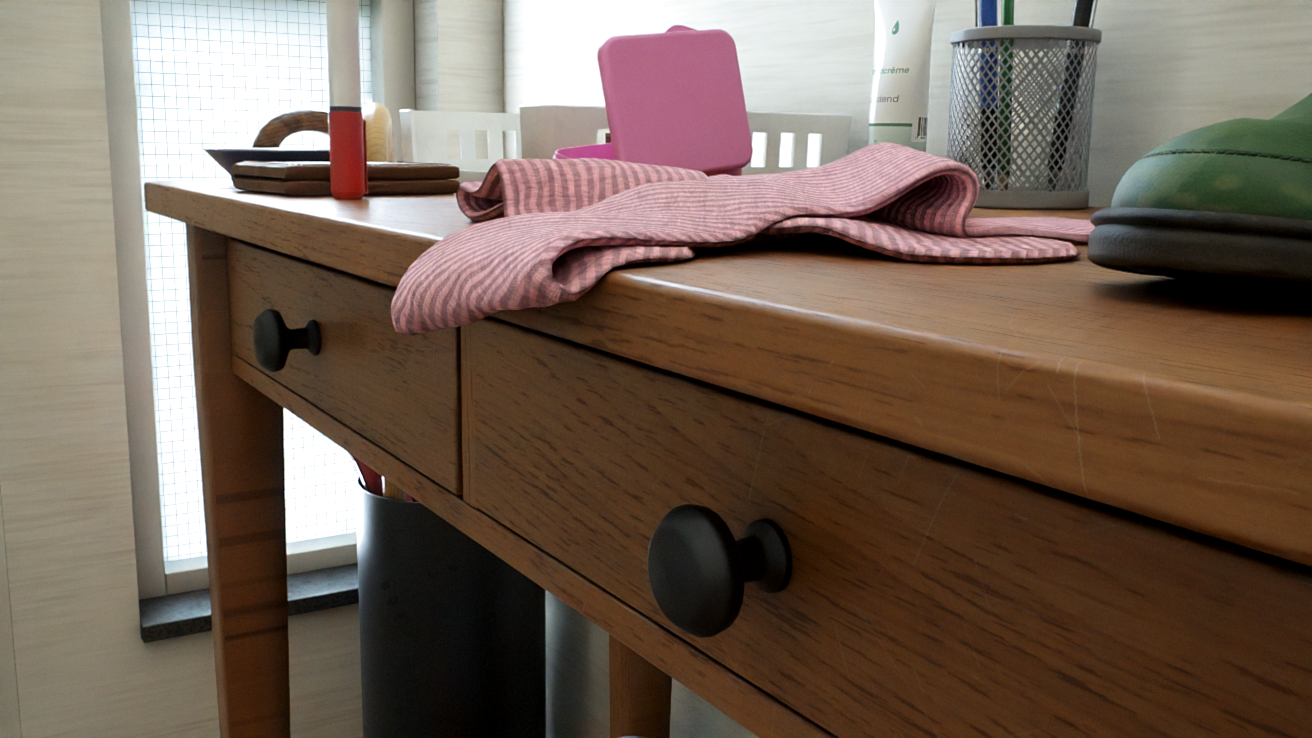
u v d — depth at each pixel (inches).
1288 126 10.03
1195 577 8.59
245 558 35.27
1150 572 8.90
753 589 13.22
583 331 12.88
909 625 11.15
